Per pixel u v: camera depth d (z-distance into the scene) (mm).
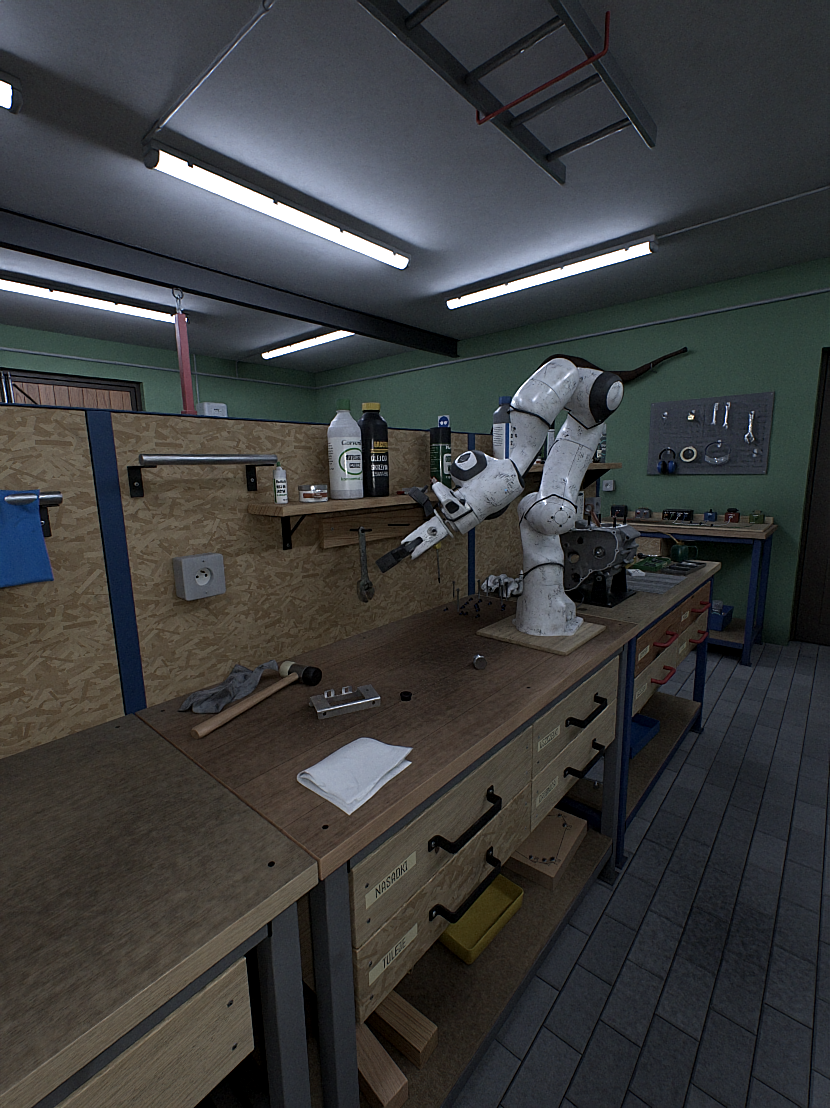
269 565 1219
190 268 3079
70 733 935
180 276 3040
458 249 2956
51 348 4487
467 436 1772
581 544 1766
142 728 946
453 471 1126
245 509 1156
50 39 1473
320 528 1308
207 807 719
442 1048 1026
